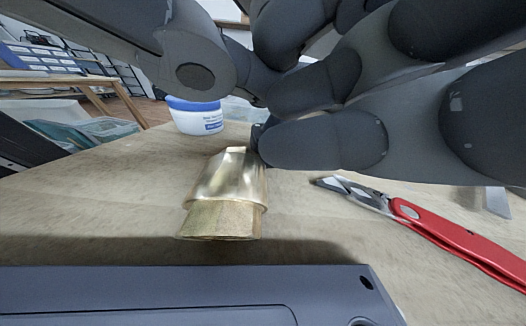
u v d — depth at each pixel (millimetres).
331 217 89
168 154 128
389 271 66
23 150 230
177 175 105
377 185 125
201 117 150
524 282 61
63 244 60
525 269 66
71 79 665
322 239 75
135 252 60
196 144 151
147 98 2894
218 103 159
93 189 86
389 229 86
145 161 115
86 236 63
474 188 141
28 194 78
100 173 98
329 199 102
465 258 74
